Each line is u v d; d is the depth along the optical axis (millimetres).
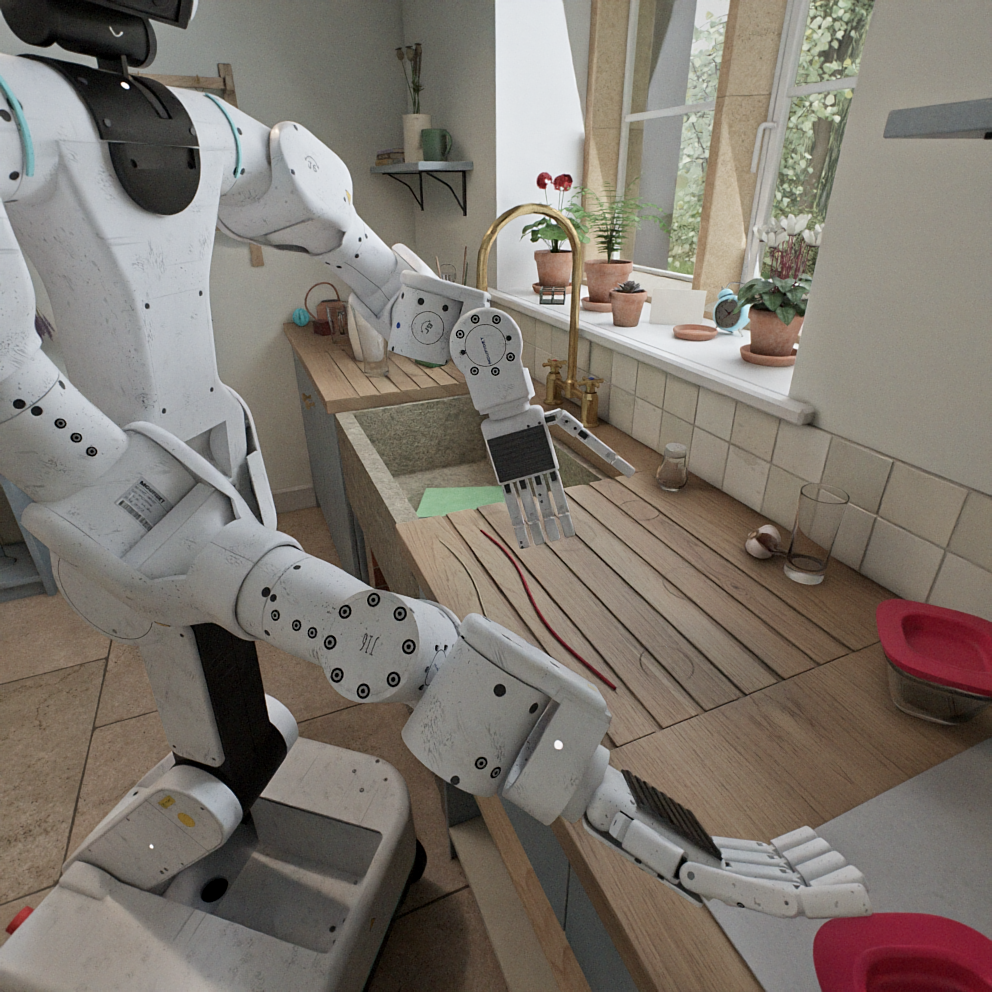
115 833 959
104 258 527
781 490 1027
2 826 1512
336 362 2025
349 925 960
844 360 888
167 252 584
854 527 911
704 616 839
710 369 1135
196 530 502
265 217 740
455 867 1408
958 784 594
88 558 467
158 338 597
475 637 395
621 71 1788
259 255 2450
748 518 1072
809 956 464
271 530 501
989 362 717
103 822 1129
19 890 1375
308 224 798
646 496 1151
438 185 2306
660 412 1294
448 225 2285
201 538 495
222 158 626
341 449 1715
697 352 1246
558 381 1576
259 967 909
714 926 486
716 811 574
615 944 505
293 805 1146
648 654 773
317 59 2279
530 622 827
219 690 816
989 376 720
